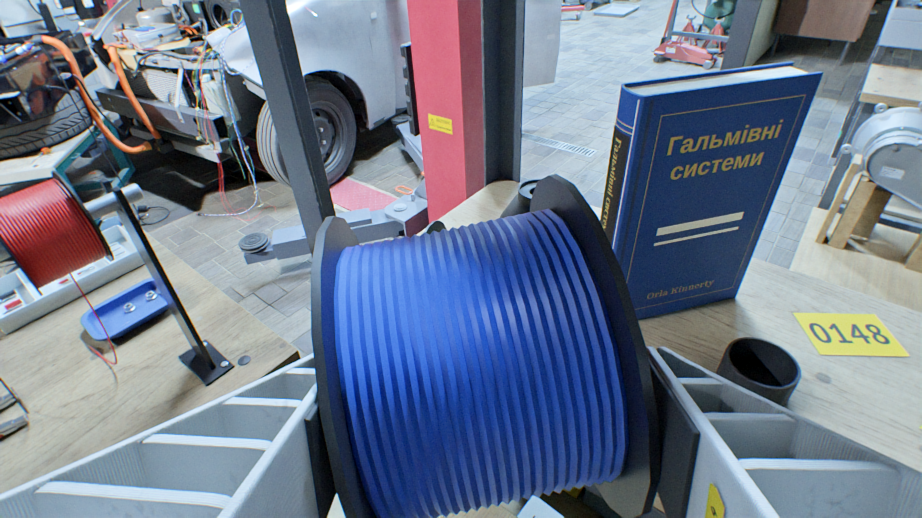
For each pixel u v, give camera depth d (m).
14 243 0.356
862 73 3.703
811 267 1.708
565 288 0.100
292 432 0.077
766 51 4.291
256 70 2.123
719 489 0.069
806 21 3.859
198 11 2.672
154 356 0.577
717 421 0.078
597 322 0.097
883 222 1.911
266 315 1.867
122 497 0.063
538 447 0.097
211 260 2.182
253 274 2.081
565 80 3.920
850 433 0.371
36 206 0.370
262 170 2.901
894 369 0.416
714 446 0.071
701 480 0.075
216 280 2.061
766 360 0.418
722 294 0.493
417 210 2.036
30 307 0.632
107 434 0.491
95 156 3.247
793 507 0.067
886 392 0.398
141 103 2.458
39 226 0.366
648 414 0.087
